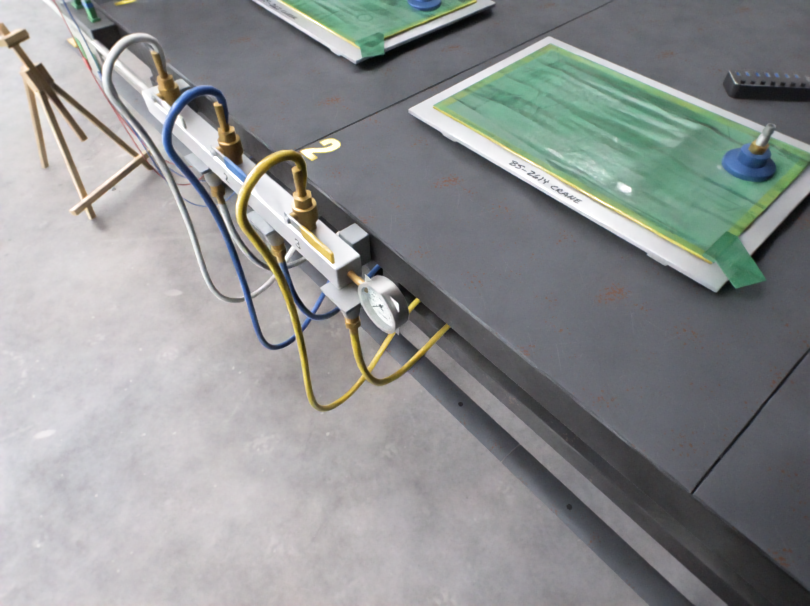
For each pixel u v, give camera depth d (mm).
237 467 1118
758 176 658
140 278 1441
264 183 710
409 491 1090
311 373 1261
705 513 446
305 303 1393
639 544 1032
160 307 1380
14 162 1744
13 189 1661
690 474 455
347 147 739
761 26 973
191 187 1678
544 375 520
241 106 799
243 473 1110
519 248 620
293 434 1165
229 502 1074
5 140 1817
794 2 1035
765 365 523
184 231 1555
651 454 465
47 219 1580
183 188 1675
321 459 1130
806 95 810
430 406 1210
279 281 680
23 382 1240
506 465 1125
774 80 814
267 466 1120
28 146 1798
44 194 1649
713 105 811
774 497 444
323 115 787
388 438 1161
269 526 1045
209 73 856
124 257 1488
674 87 843
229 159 726
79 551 1016
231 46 912
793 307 569
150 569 997
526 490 1094
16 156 1763
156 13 984
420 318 1076
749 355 531
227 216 883
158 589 977
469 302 569
